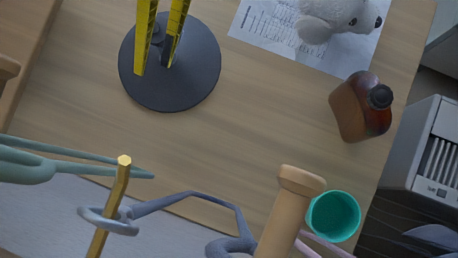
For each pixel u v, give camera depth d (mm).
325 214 868
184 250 548
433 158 1116
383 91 675
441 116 1090
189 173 877
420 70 1603
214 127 884
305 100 889
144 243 496
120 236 483
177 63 866
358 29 810
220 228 868
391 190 1214
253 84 892
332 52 898
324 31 800
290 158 880
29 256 295
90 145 880
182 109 877
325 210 869
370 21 801
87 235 425
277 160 879
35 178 218
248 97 889
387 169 1244
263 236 191
